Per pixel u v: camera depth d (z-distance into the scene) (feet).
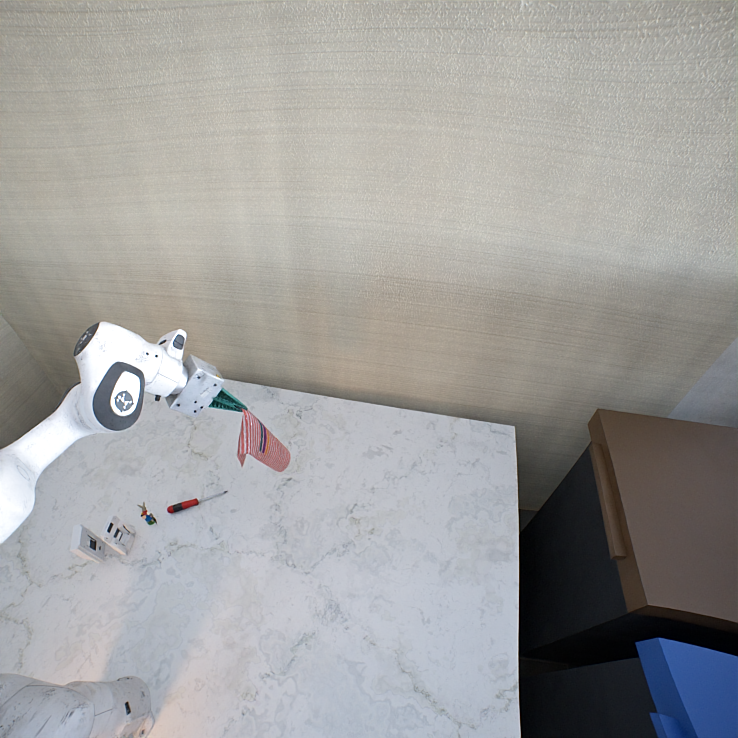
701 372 3.618
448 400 4.773
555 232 3.039
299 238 3.625
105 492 3.859
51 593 3.052
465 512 3.749
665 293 3.134
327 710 2.513
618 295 3.281
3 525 1.276
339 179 3.137
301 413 4.716
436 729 2.414
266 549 3.489
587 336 3.681
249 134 2.970
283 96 2.705
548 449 5.047
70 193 3.662
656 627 2.675
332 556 3.449
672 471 2.939
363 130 2.802
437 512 3.761
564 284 3.355
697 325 3.264
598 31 2.049
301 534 3.608
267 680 2.657
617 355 3.745
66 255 4.323
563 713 3.099
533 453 5.171
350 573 3.330
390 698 2.570
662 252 2.890
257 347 4.806
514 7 2.052
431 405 4.899
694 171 2.429
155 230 3.839
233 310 4.449
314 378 4.992
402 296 3.861
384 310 4.028
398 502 3.854
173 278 4.275
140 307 4.727
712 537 2.504
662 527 2.583
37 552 3.320
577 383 4.138
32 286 4.875
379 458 4.244
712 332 3.273
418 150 2.833
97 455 4.213
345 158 2.996
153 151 3.195
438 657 2.779
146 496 3.853
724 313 3.112
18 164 3.515
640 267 3.036
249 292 4.214
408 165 2.938
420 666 2.734
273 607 3.093
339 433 4.496
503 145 2.655
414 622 2.998
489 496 3.868
